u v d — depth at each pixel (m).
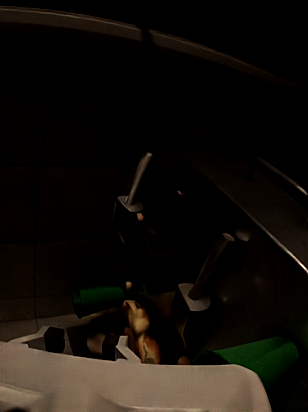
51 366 0.128
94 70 0.539
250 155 0.677
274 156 0.742
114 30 0.495
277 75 0.727
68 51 0.495
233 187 0.406
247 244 0.351
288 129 0.865
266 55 0.678
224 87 0.684
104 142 0.638
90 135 0.615
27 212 0.648
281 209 0.400
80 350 0.785
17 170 0.584
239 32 0.611
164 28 0.543
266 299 0.322
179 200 0.442
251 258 0.345
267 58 0.685
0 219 0.626
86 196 0.695
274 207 0.399
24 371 0.119
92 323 0.731
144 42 0.531
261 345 0.265
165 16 0.528
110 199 0.730
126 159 0.686
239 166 0.507
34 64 0.482
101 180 0.689
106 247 0.812
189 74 0.627
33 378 0.115
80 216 0.719
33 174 0.606
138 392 0.115
